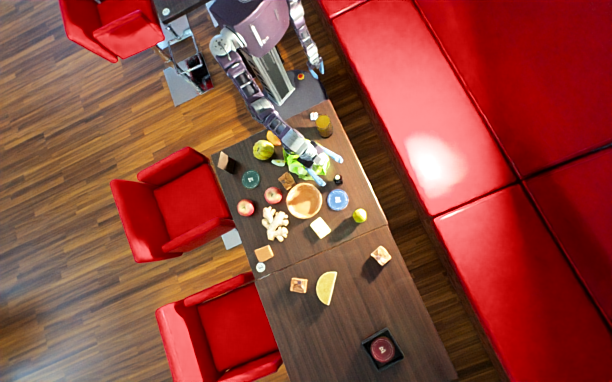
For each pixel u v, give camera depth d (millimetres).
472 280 1625
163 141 2894
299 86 2463
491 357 2108
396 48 1901
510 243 1622
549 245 1590
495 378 2148
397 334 1339
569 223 1473
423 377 1296
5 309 2897
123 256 2778
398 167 2342
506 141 1650
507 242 1625
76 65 3212
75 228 2909
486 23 1469
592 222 1357
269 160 1565
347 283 1407
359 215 1392
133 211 1669
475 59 1627
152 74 3034
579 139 1266
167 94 2968
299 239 1476
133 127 2975
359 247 1423
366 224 1434
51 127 3142
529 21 1266
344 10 2011
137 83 3048
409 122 1810
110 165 2952
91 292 2776
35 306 2849
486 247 1638
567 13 1124
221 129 2810
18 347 2812
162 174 1766
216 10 1367
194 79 2928
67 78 3206
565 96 1247
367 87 1894
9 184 3117
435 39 1889
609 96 1103
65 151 3066
